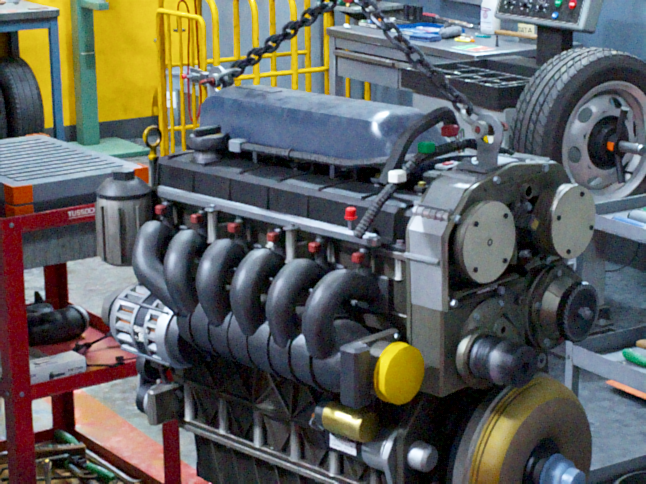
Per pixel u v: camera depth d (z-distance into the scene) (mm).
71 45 8935
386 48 6730
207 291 2419
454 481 2354
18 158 3792
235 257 2476
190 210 2644
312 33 8258
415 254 2274
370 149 2465
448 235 2227
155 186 2738
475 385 2339
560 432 2420
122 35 9090
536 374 2430
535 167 2344
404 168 2316
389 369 2227
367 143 2468
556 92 5081
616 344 3979
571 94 5093
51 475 4087
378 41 6747
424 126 2332
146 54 9196
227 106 2689
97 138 8922
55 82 8244
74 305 4028
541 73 5201
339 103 2562
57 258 3620
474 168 2291
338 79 7118
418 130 2323
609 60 5157
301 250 2431
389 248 2324
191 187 2648
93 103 8864
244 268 2375
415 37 6603
